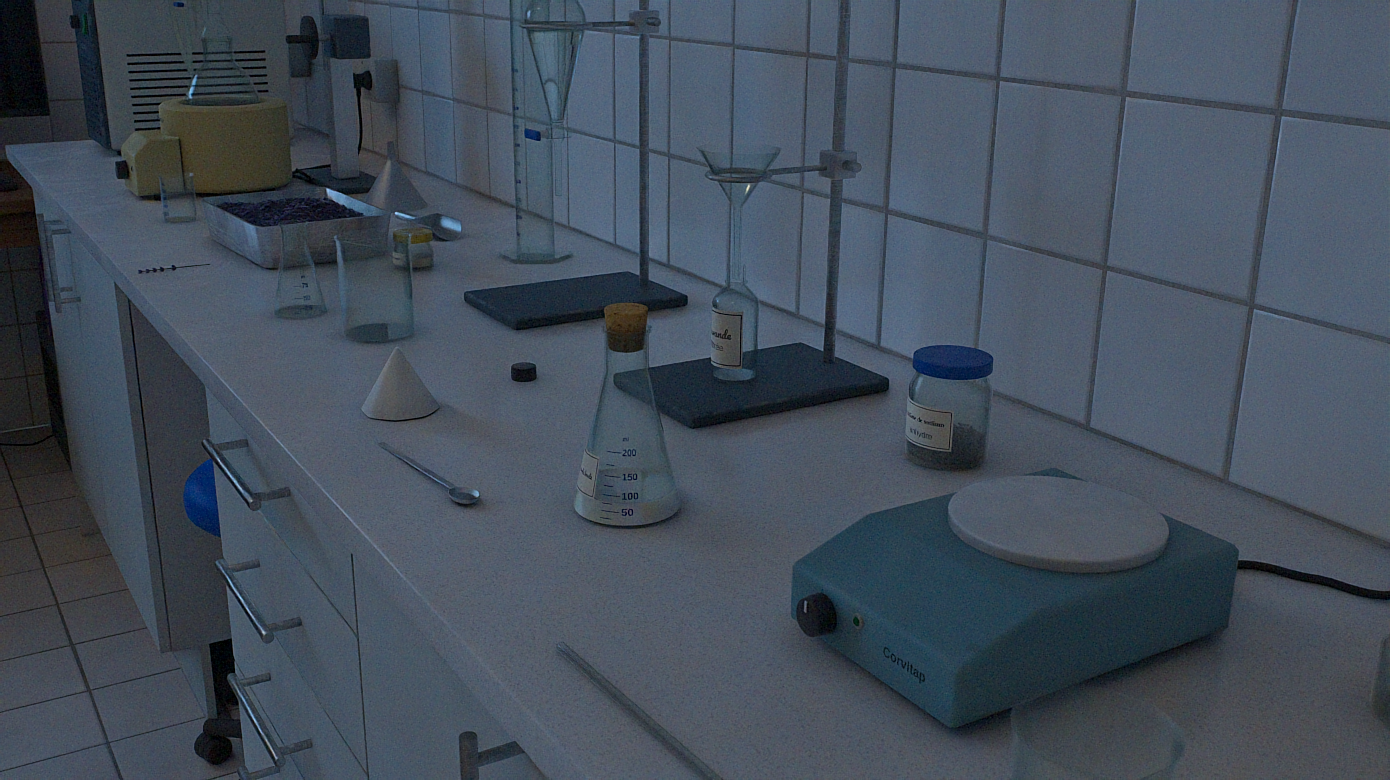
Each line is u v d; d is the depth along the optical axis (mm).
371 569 998
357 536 1016
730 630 867
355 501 1060
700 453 1168
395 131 2679
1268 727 765
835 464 1147
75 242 2441
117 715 2423
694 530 1014
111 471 2507
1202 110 1081
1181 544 838
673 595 912
